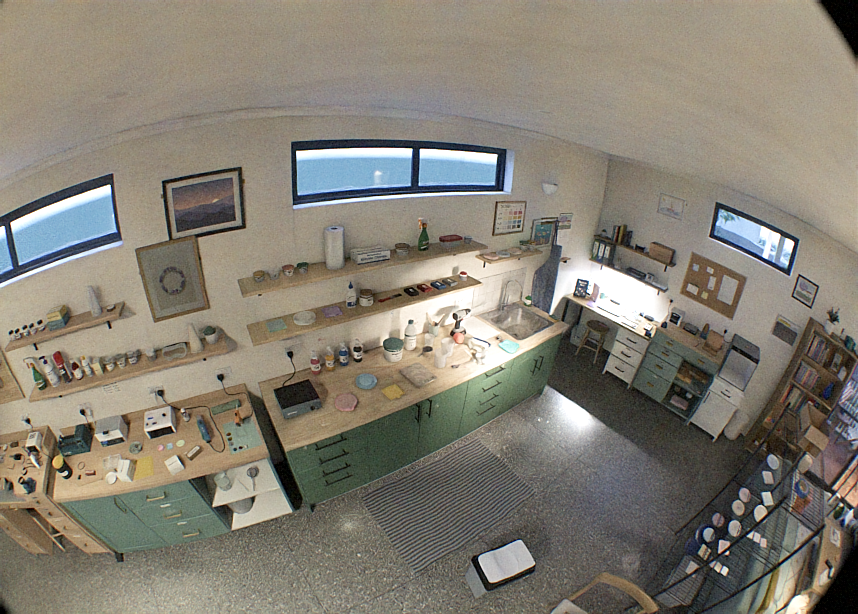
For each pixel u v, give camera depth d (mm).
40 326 953
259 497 1994
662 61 331
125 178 1136
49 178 828
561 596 1368
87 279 1170
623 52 365
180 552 1451
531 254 2853
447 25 428
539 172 2764
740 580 556
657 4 175
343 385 2102
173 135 1205
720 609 500
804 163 328
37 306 974
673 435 2555
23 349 937
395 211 2135
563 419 2981
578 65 519
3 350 814
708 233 2541
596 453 2536
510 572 1310
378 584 1564
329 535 1887
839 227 571
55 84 229
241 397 1942
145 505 1223
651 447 2478
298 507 2071
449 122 2041
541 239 3144
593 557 1601
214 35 361
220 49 440
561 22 329
